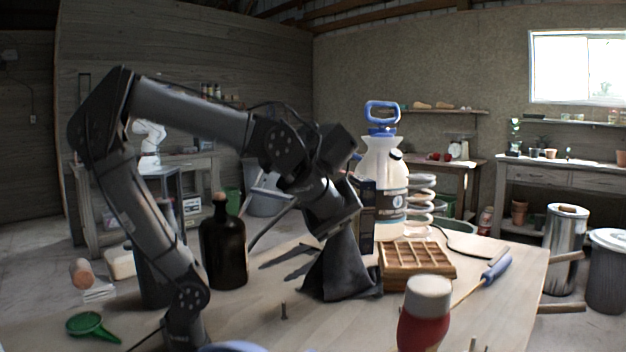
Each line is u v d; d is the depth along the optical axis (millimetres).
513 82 2894
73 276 855
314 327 536
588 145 2438
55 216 3548
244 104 3905
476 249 867
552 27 2505
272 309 593
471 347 416
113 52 2693
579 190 2128
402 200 948
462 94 3305
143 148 2228
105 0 2513
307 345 485
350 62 4293
